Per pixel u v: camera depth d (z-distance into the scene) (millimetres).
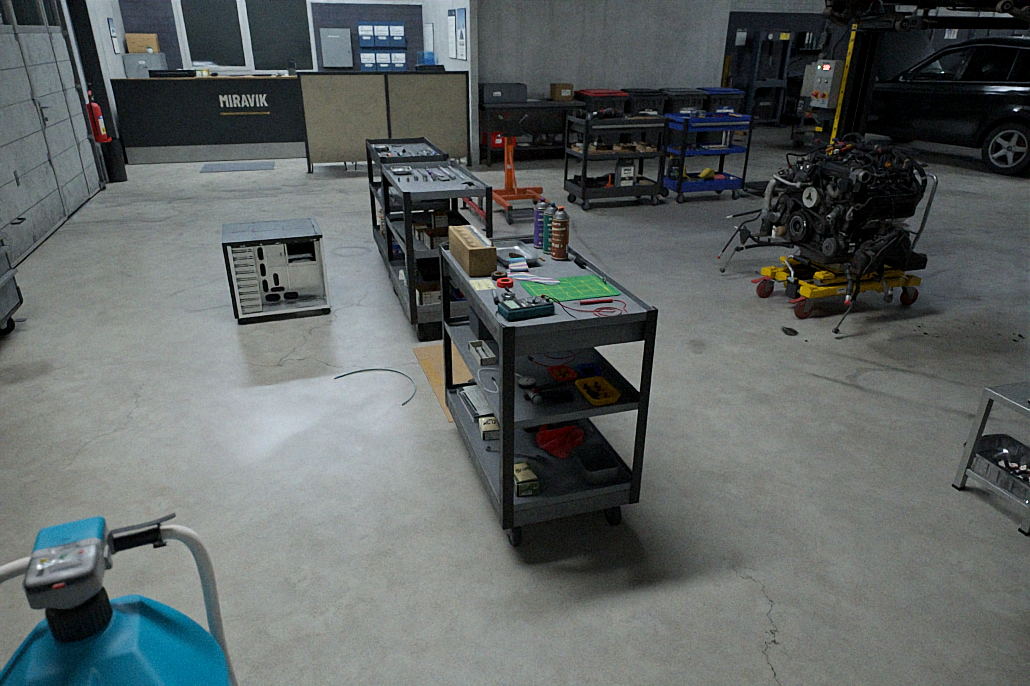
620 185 7066
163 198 7343
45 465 2842
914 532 2509
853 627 2103
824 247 4217
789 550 2415
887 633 2084
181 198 7352
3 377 3552
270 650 2005
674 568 2328
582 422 2808
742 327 4254
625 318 2114
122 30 10013
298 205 7111
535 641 2043
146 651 1212
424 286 4059
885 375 3670
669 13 9890
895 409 3336
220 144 9375
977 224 6653
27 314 4336
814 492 2723
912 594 2230
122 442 3005
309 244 4591
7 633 2053
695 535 2482
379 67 11344
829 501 2671
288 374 3614
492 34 9267
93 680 1152
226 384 3505
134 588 2222
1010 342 4083
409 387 3495
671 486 2750
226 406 3301
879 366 3769
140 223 6390
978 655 2013
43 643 1203
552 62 9660
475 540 2447
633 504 2642
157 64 9902
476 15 8599
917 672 1957
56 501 2626
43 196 5903
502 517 2283
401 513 2580
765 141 11731
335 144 8673
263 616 2121
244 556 2361
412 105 8768
